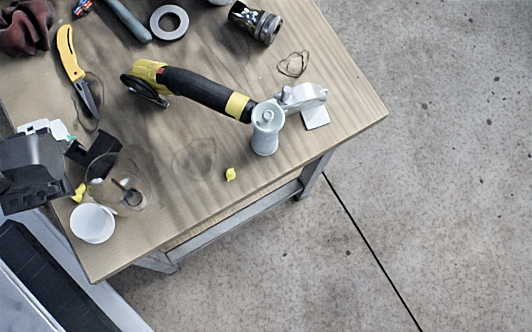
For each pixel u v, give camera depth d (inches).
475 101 73.93
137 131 36.08
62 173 24.53
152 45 37.56
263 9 38.50
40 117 36.07
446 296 67.64
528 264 68.93
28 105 36.24
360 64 74.56
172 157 35.75
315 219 69.34
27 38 36.00
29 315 32.89
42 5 35.43
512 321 67.17
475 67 75.13
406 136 72.37
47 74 36.80
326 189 70.30
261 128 30.60
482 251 69.13
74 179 35.17
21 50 36.57
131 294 66.35
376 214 69.77
